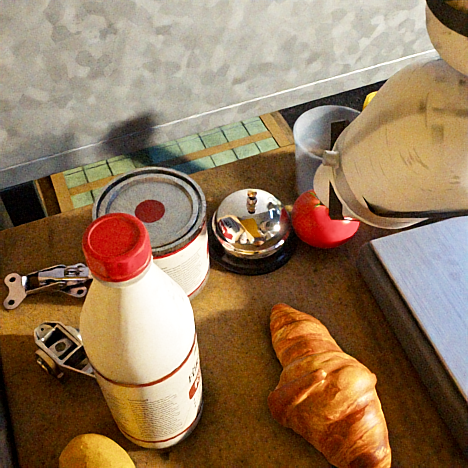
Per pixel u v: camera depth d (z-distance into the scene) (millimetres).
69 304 499
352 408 391
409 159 286
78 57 592
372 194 334
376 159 308
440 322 433
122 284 288
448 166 281
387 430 427
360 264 500
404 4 702
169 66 641
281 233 503
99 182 1407
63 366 435
